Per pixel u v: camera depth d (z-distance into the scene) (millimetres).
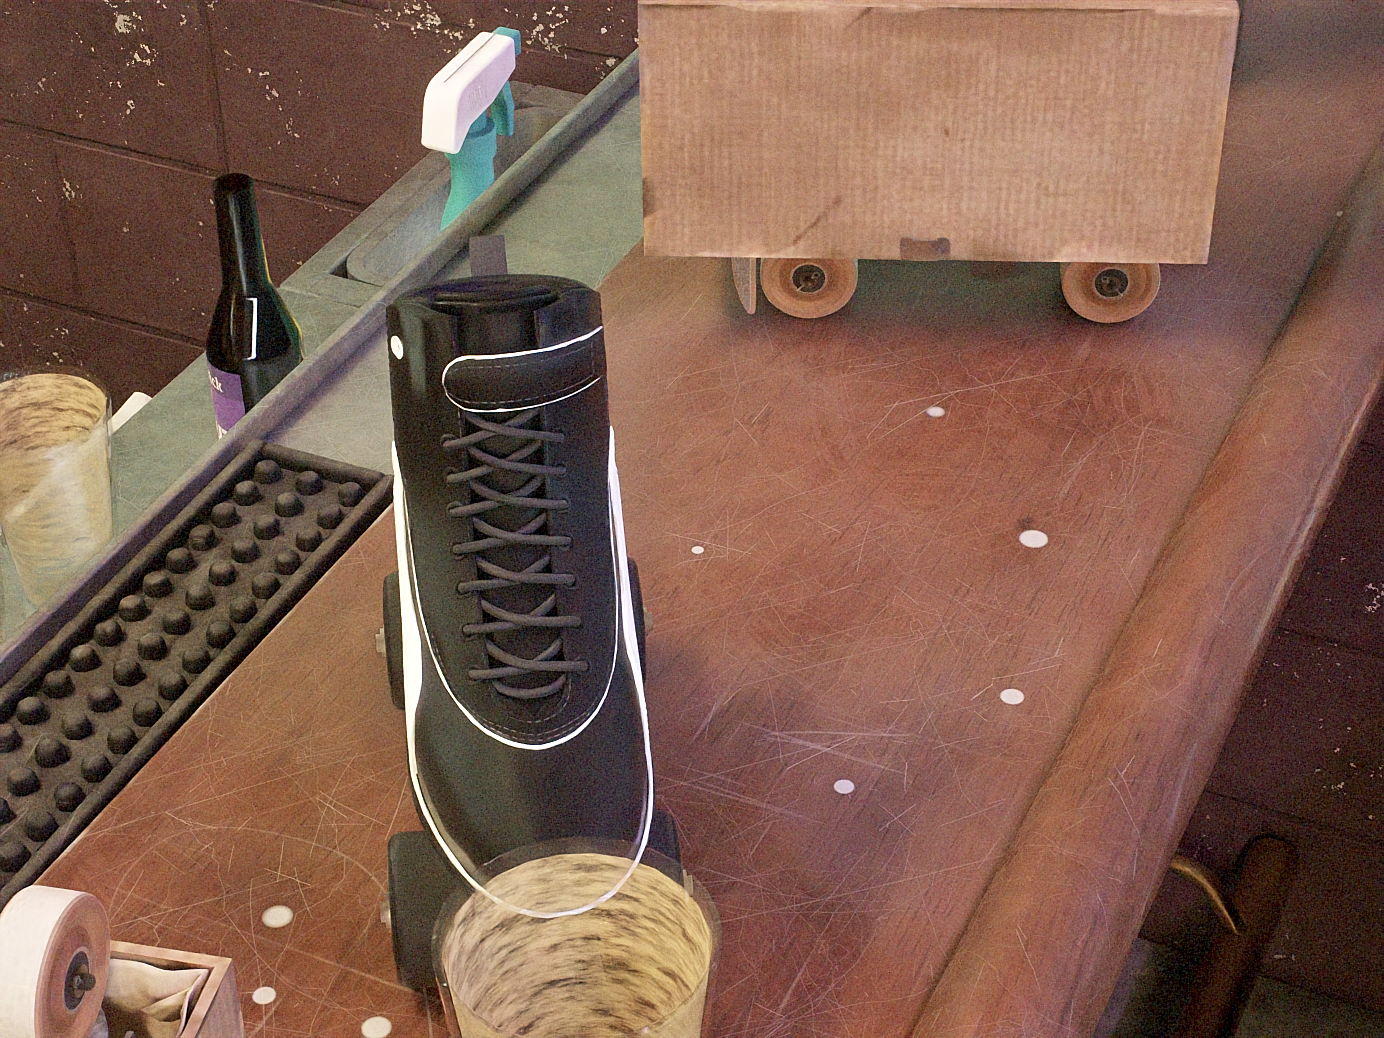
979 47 1187
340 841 1010
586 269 1406
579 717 880
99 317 2569
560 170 1496
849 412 1247
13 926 714
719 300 1331
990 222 1243
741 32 1188
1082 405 1249
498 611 891
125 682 1117
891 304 1326
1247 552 1118
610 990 827
